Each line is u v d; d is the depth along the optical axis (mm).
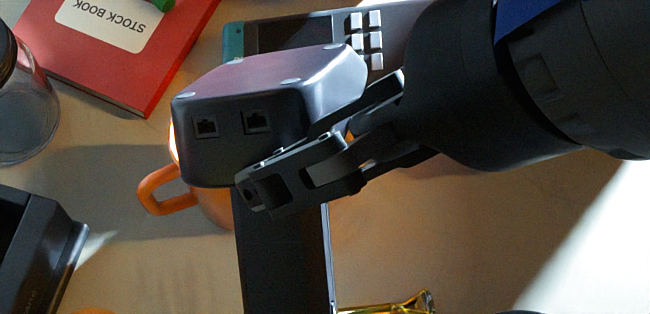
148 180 615
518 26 279
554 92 289
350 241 642
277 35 680
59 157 741
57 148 744
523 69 294
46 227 659
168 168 613
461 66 323
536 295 591
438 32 335
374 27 658
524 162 341
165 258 683
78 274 702
